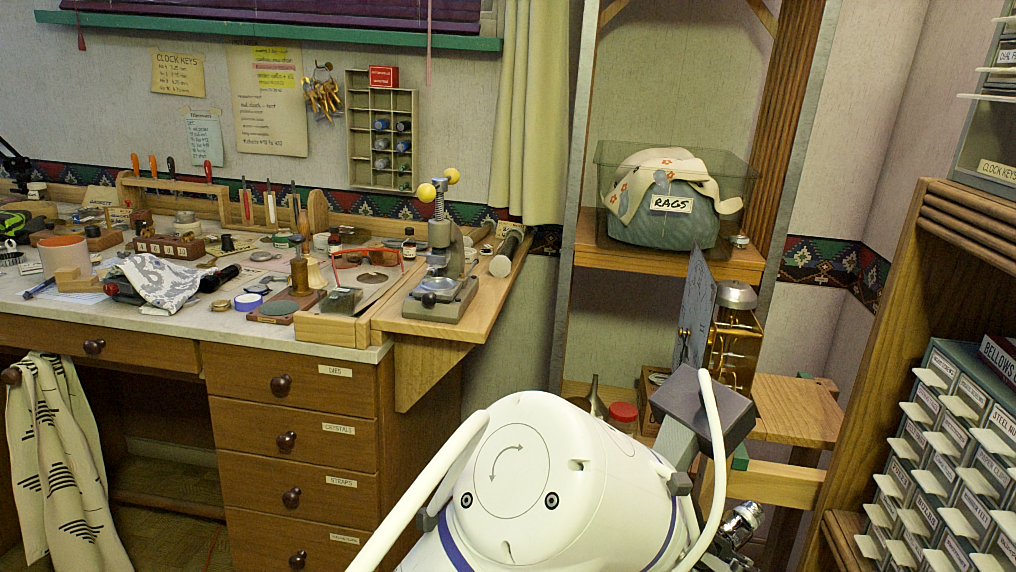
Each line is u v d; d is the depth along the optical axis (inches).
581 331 64.01
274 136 61.89
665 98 54.40
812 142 53.63
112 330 42.24
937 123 45.17
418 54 56.68
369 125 59.76
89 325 42.43
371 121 58.47
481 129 58.19
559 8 48.93
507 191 59.18
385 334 40.03
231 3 56.11
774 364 61.67
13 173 69.01
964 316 25.78
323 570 47.12
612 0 52.30
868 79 51.15
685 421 17.35
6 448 63.51
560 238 60.75
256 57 59.35
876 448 28.64
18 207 60.49
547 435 13.04
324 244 56.55
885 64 50.54
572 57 54.49
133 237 57.69
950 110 43.64
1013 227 19.02
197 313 42.61
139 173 62.27
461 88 57.13
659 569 15.69
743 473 32.46
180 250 52.28
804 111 37.65
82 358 46.85
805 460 41.82
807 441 33.00
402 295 42.87
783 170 40.57
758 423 34.03
